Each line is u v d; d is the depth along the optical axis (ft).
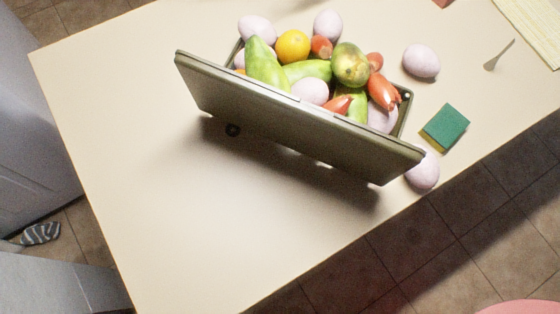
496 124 2.341
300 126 1.681
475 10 2.662
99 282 3.423
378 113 2.093
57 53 2.362
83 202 4.537
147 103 2.269
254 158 2.179
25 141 3.057
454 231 4.640
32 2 5.554
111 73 2.330
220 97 1.779
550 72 2.505
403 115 2.268
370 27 2.556
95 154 2.139
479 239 4.620
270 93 1.554
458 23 2.611
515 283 4.452
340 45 2.103
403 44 2.521
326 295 4.303
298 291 4.303
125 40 2.421
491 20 2.637
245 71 2.015
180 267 1.947
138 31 2.450
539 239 4.656
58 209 4.401
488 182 4.894
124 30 2.448
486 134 2.312
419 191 2.159
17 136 2.955
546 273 4.511
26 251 4.301
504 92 2.428
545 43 2.557
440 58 2.496
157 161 2.143
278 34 2.496
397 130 2.237
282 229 2.043
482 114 2.361
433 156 2.048
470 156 2.253
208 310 1.880
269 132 1.970
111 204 2.043
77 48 2.382
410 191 2.156
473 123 2.334
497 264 4.522
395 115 2.114
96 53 2.376
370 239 4.555
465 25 2.608
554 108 2.405
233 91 1.629
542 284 4.469
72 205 4.518
